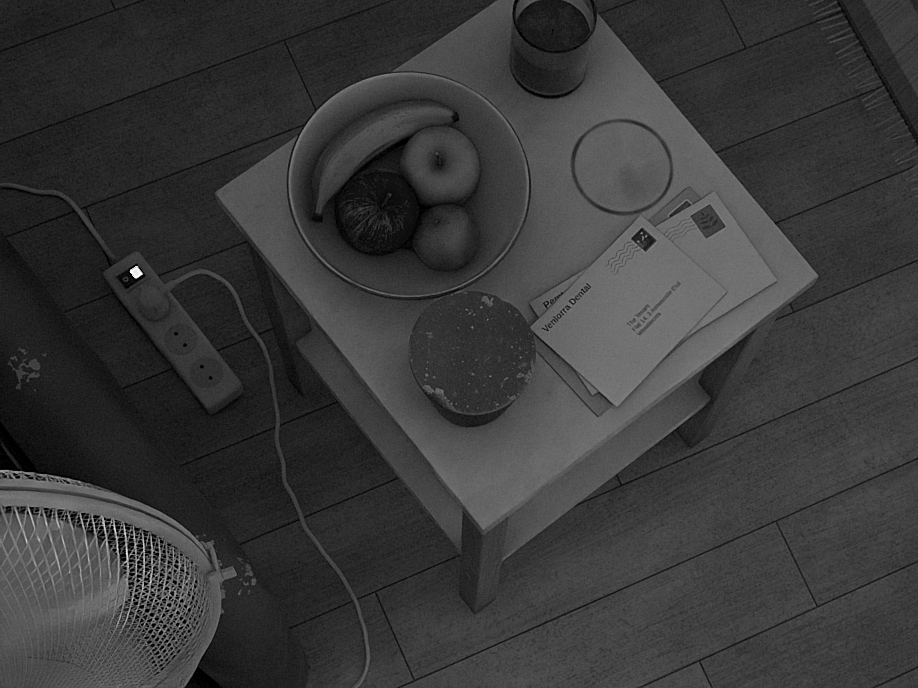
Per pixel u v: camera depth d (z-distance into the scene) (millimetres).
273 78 2117
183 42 2116
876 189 2161
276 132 2102
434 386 1375
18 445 1525
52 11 2108
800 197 2149
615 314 1505
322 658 1970
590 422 1488
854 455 2083
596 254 1521
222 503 1998
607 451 1848
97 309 2033
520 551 2019
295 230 1500
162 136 2087
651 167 1544
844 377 2103
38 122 2076
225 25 2126
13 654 1045
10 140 2068
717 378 1812
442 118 1462
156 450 1432
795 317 2114
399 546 2006
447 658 1984
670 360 1507
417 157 1427
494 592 1940
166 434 2009
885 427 2094
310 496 2009
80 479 1422
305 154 1449
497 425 1479
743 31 2190
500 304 1395
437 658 1983
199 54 2114
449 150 1432
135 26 2114
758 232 1540
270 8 2136
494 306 1394
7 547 1055
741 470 2065
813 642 2028
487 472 1470
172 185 2075
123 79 2098
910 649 2038
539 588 2011
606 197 1534
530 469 1474
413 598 1995
